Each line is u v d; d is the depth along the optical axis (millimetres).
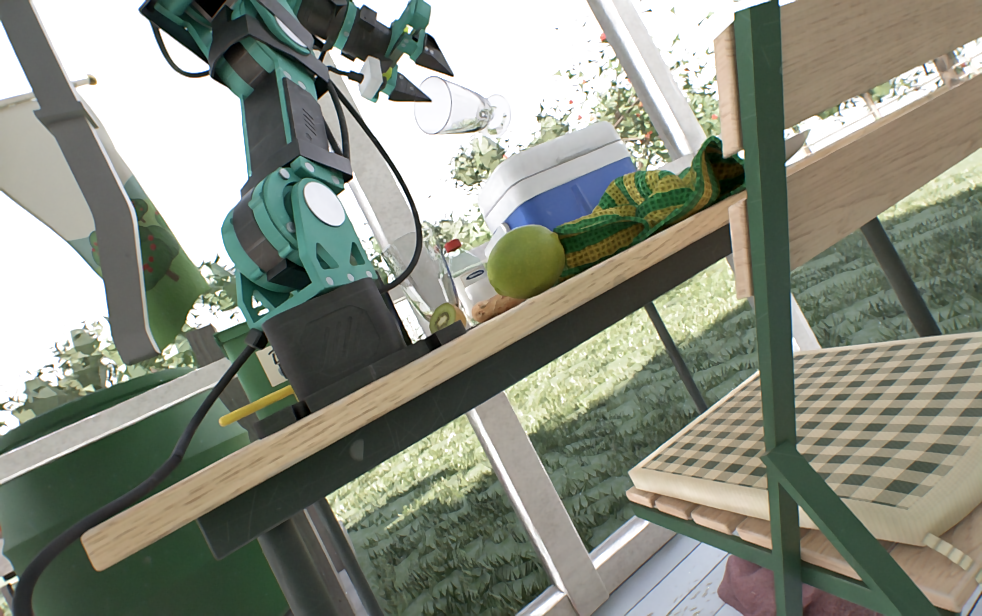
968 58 13052
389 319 322
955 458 339
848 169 295
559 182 815
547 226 801
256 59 394
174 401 901
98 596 938
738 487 438
